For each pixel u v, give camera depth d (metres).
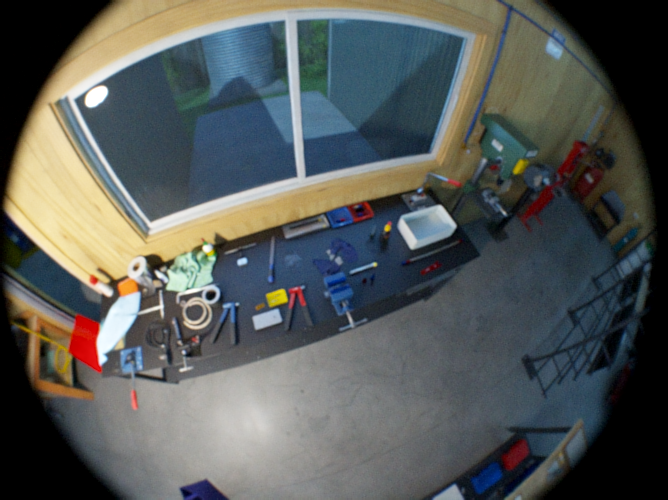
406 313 2.149
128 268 1.150
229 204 1.293
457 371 1.834
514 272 2.389
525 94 1.198
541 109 1.377
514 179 2.280
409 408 1.681
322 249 1.428
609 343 1.044
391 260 1.396
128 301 1.175
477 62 0.920
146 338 1.076
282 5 0.535
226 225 1.327
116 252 1.113
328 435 1.567
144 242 1.149
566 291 2.223
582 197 3.181
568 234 2.768
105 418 1.327
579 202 3.268
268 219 1.455
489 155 1.383
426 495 1.204
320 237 1.474
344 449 1.501
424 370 1.857
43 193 0.574
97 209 0.846
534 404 1.542
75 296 2.017
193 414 1.569
